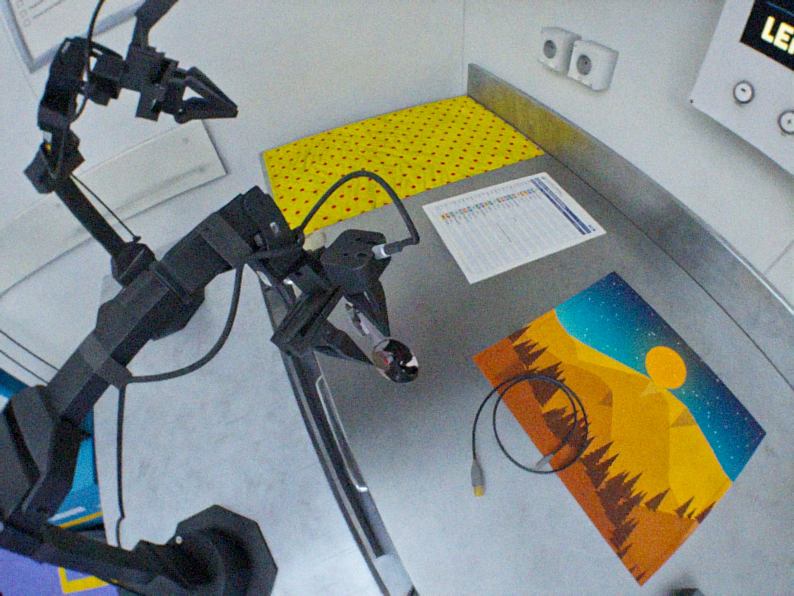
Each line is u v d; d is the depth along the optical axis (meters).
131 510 0.441
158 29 0.534
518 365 0.474
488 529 0.351
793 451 0.371
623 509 0.355
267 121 0.844
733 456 0.379
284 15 0.669
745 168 0.430
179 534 0.374
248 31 0.653
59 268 0.732
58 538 0.161
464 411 0.438
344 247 0.286
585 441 0.405
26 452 0.143
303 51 0.758
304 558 0.437
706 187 0.507
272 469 0.518
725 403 0.426
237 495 0.486
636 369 0.466
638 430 0.413
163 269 0.230
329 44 0.777
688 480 0.368
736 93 0.330
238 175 0.908
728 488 0.354
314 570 0.427
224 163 0.860
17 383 0.500
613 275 0.570
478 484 0.373
